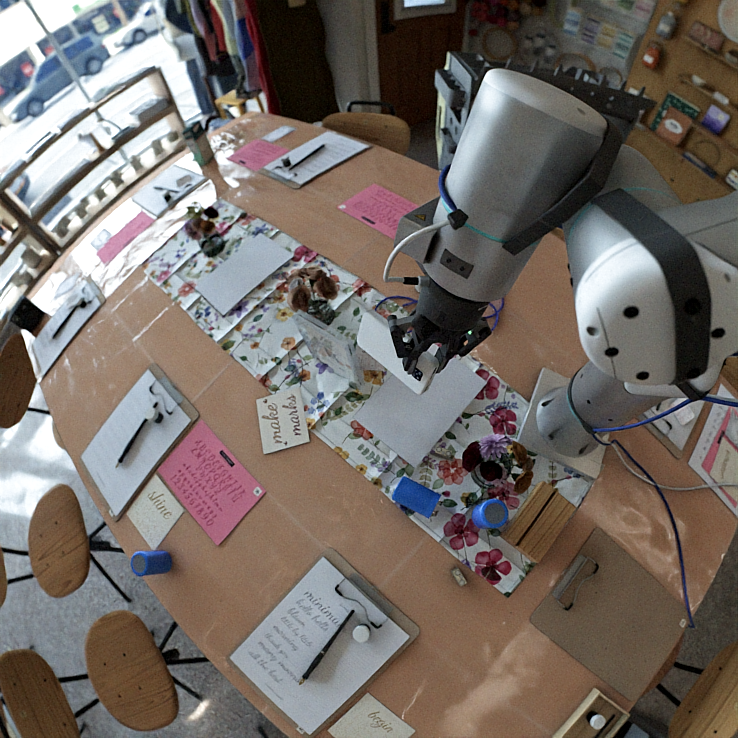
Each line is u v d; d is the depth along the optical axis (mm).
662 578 654
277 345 757
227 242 834
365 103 954
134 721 768
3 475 1430
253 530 670
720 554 664
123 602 1318
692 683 1260
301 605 635
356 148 929
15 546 1339
